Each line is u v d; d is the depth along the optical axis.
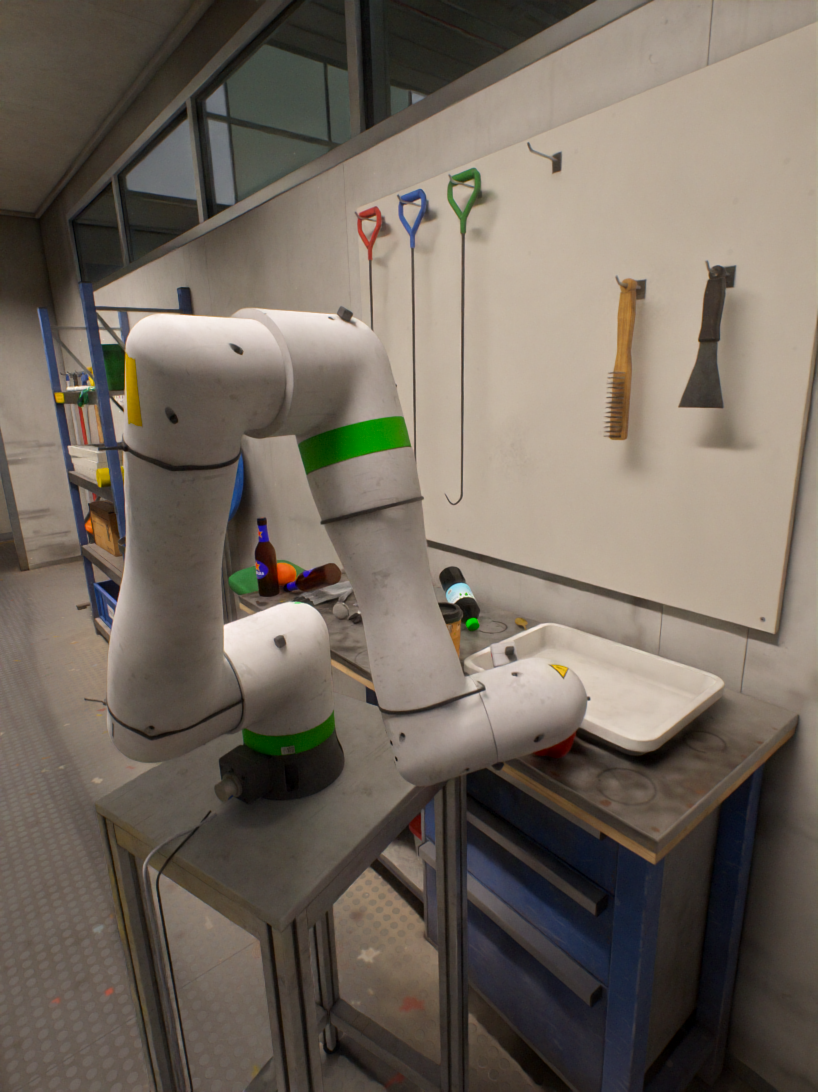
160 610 0.616
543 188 1.257
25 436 5.024
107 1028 1.462
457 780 0.987
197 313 2.779
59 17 2.268
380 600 0.665
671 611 1.236
